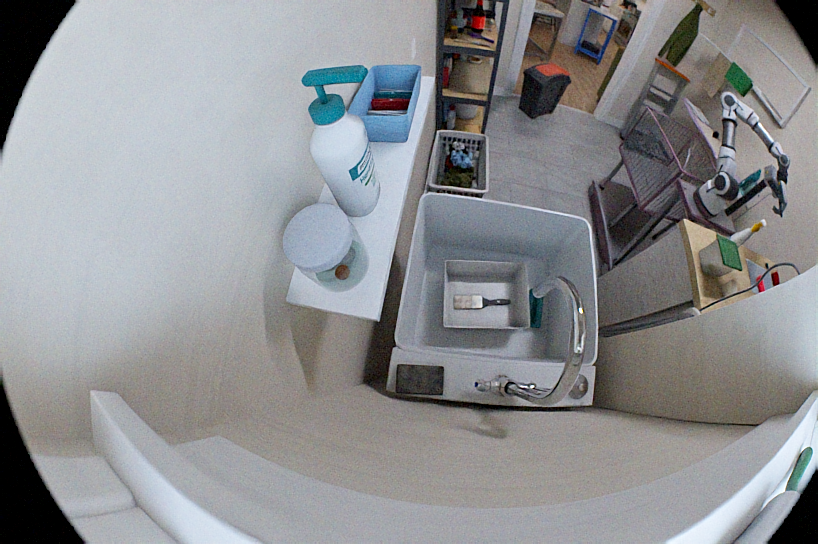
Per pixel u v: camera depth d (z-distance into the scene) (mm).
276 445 182
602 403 594
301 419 279
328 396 455
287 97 222
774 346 128
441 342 921
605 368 630
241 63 142
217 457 102
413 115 393
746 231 488
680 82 1270
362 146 245
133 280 96
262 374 253
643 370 466
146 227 103
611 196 1620
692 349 327
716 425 198
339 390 529
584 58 2804
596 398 631
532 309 922
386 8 388
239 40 126
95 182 57
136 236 96
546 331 920
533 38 2958
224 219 181
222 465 97
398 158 371
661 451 189
